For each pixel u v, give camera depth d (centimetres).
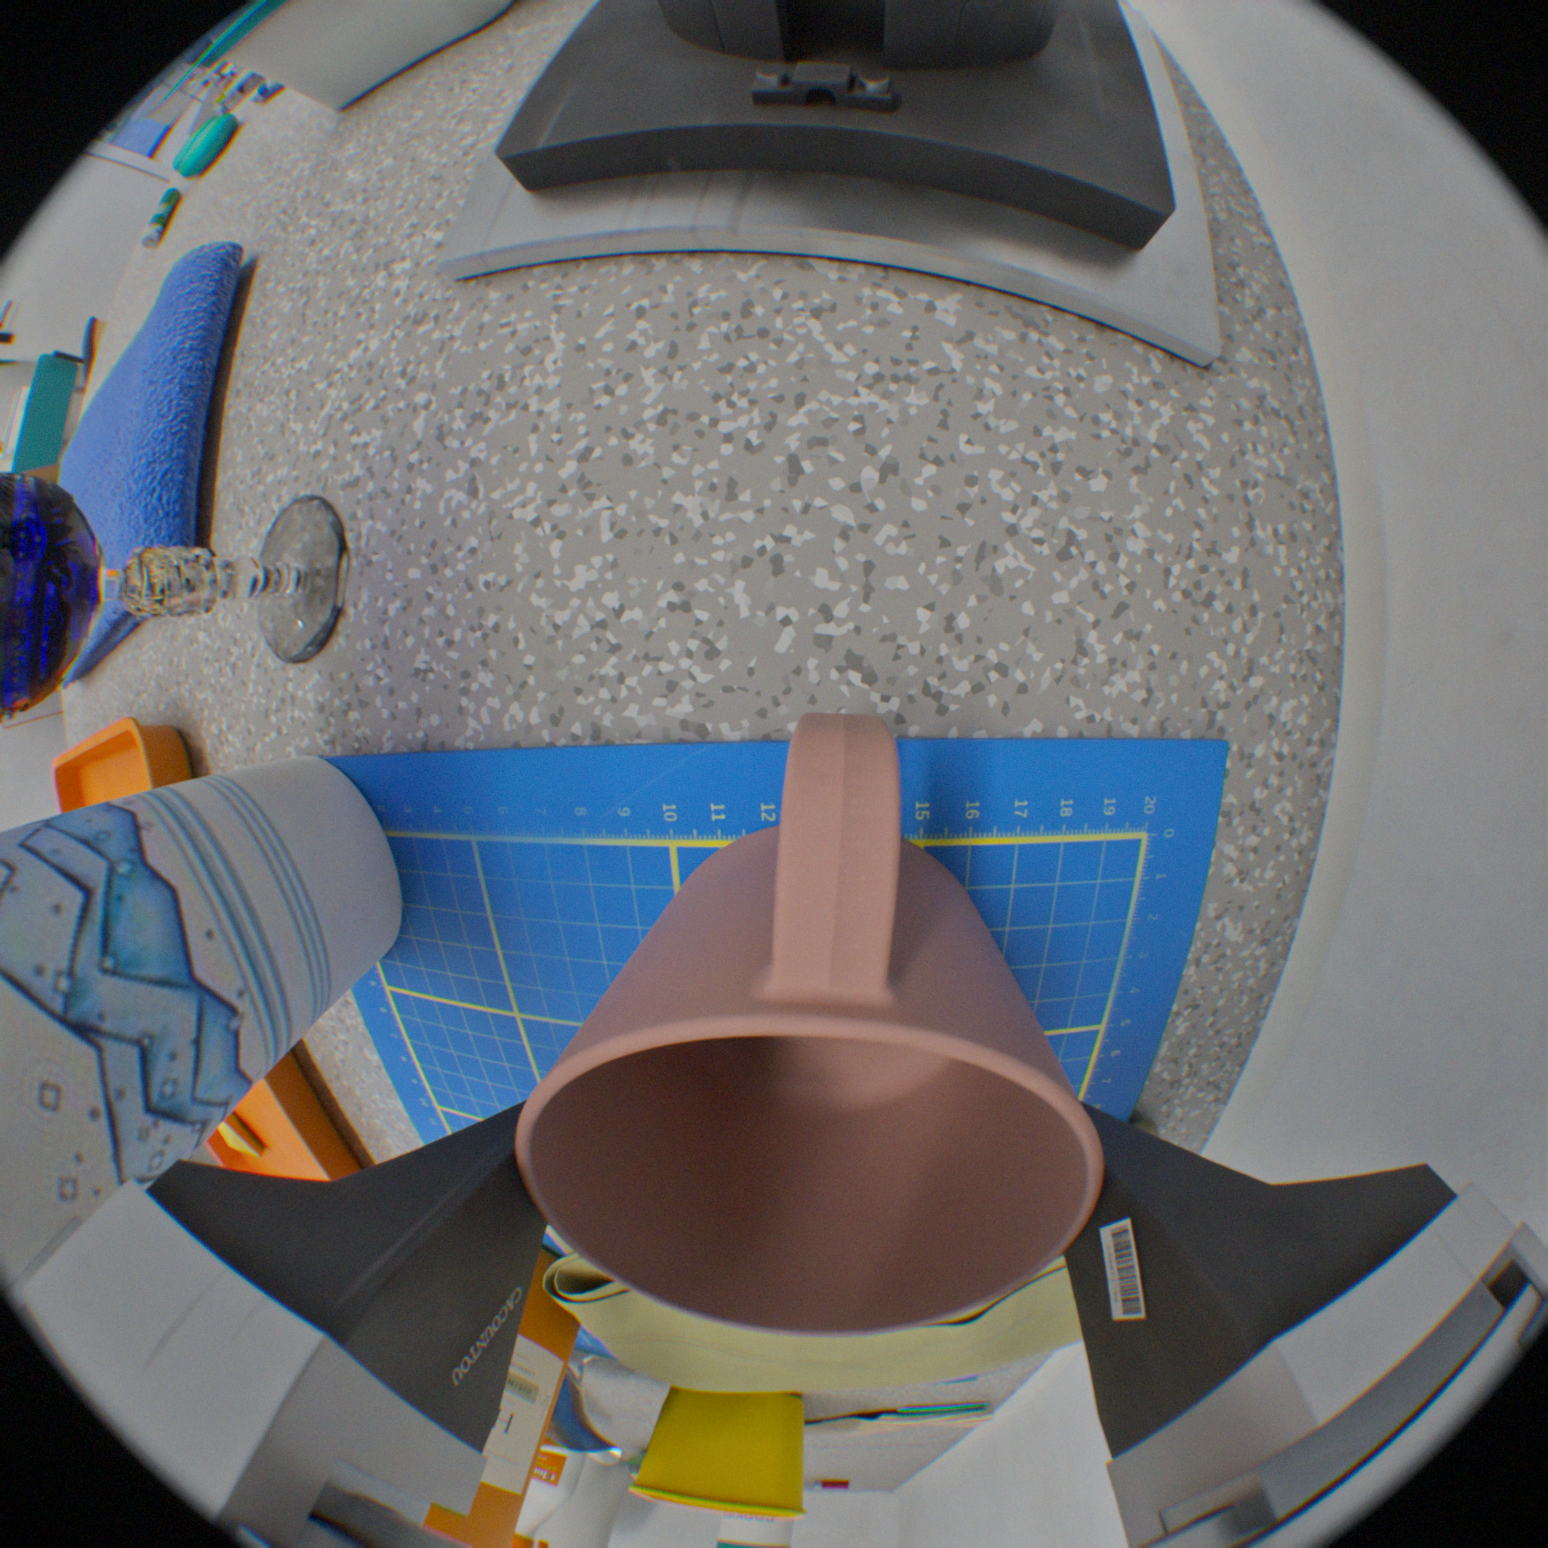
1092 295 7.2
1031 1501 11.7
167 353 6.8
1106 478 9.0
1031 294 7.8
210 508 10.6
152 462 8.0
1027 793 10.3
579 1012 12.6
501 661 11.0
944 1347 12.7
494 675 11.1
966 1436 24.0
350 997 14.3
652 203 7.4
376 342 9.2
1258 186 5.4
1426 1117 5.1
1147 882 10.5
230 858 7.3
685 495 9.9
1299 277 6.2
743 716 10.8
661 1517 33.8
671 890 11.5
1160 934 10.8
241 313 8.7
